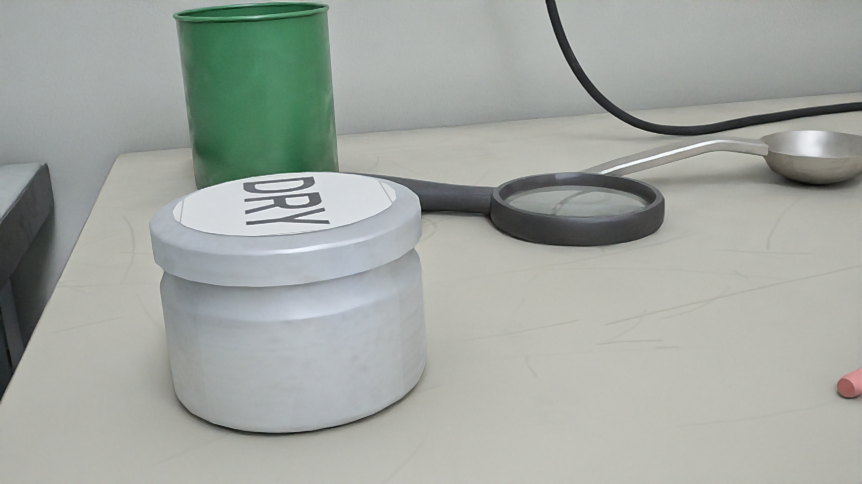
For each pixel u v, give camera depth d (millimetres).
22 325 684
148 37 641
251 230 272
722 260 407
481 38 686
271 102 506
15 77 632
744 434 273
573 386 304
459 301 376
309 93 517
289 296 269
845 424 275
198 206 298
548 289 384
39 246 669
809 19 732
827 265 396
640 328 345
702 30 717
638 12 703
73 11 626
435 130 681
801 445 266
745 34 725
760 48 731
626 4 699
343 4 659
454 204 479
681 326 345
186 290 279
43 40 628
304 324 269
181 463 270
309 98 518
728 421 280
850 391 287
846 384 288
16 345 638
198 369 282
